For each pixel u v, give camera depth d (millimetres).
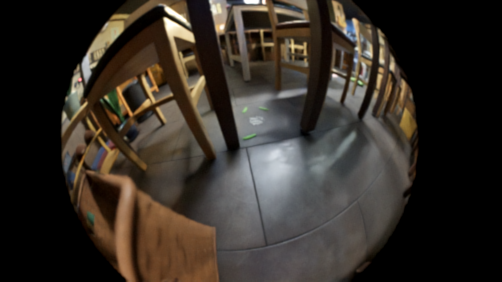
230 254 157
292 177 272
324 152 302
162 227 64
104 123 161
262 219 212
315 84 228
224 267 131
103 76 77
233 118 278
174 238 71
